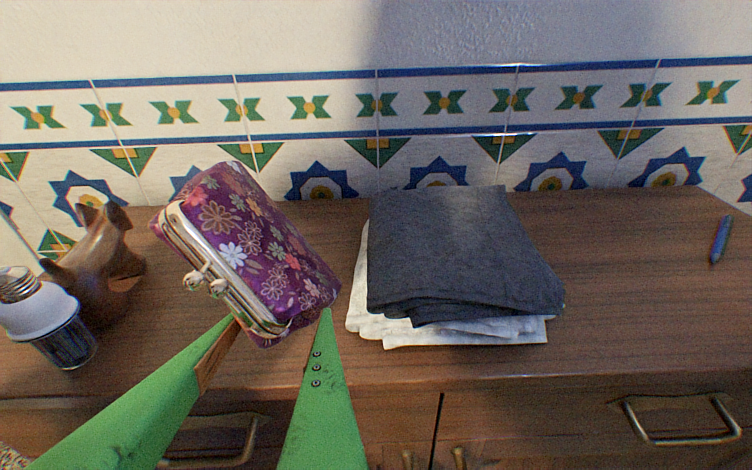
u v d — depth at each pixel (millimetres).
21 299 264
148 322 355
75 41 437
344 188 565
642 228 468
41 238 609
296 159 533
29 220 586
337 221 505
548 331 331
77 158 523
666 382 303
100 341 337
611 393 337
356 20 431
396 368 303
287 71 462
